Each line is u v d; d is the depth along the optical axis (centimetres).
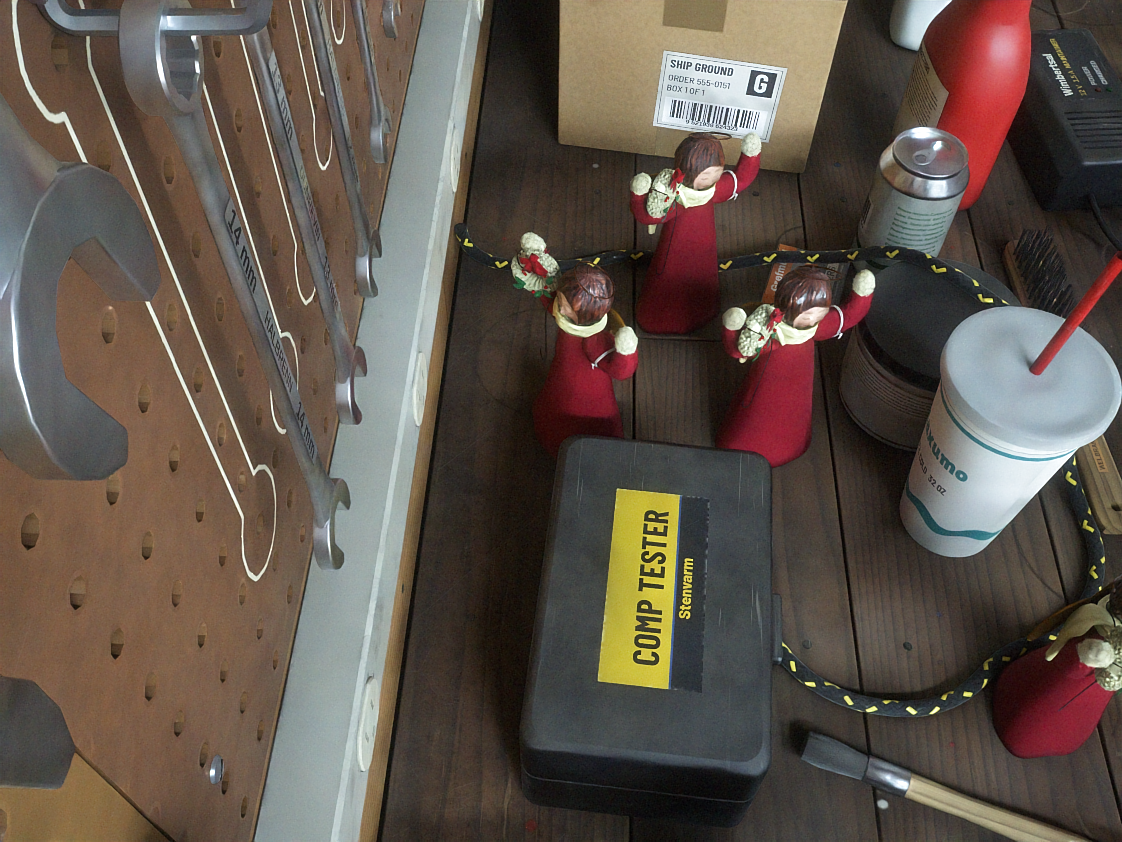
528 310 84.5
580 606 58.6
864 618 69.5
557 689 55.9
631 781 56.2
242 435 32.8
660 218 72.7
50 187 14.6
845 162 95.4
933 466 66.5
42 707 14.5
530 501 74.2
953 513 67.7
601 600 58.9
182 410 27.8
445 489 74.7
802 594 70.4
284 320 36.9
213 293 29.7
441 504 74.0
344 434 45.8
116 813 24.8
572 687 55.9
